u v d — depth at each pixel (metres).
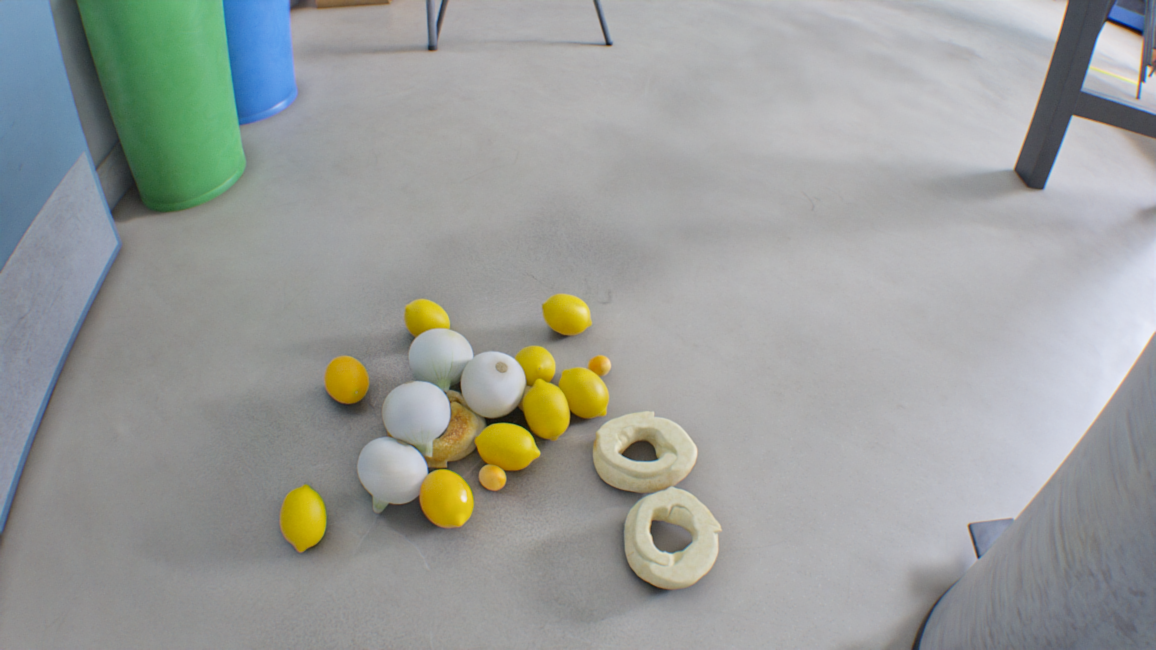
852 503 0.796
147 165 1.113
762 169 1.342
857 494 0.805
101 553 0.679
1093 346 1.008
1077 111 1.269
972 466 0.831
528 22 1.885
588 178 1.286
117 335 0.948
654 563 0.704
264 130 1.414
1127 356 0.991
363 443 0.841
